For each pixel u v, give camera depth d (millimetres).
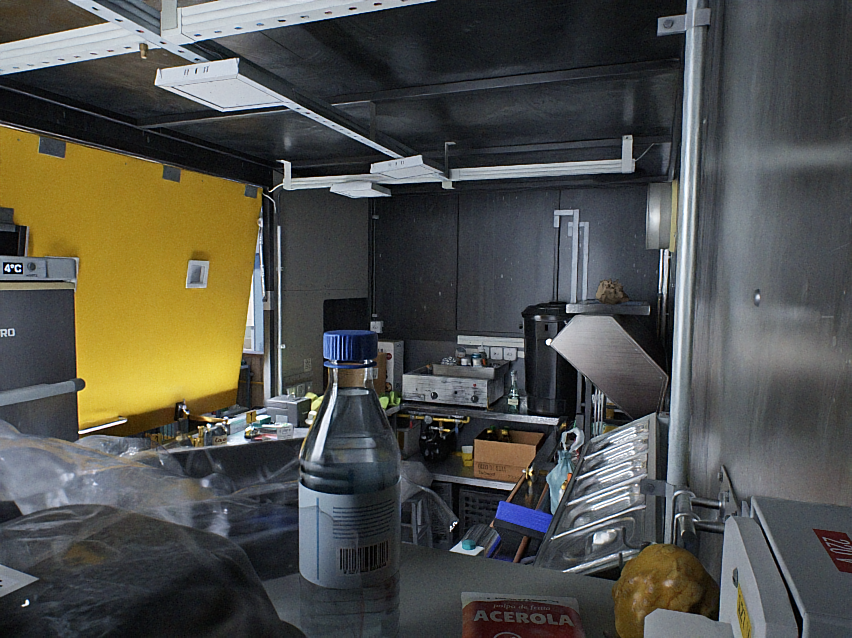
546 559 971
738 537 191
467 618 415
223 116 2141
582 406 3262
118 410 2519
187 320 2788
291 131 2465
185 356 2825
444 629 425
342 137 2560
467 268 4003
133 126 2289
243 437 2863
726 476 560
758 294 434
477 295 3990
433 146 2712
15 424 1237
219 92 1329
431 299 4110
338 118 1752
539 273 3831
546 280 3818
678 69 1607
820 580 154
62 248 2130
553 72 1717
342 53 1604
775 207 388
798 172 327
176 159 2519
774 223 389
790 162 348
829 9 276
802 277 309
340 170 3341
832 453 246
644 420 1661
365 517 355
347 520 352
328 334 366
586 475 1376
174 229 2598
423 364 4164
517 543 1742
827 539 179
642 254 3600
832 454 246
